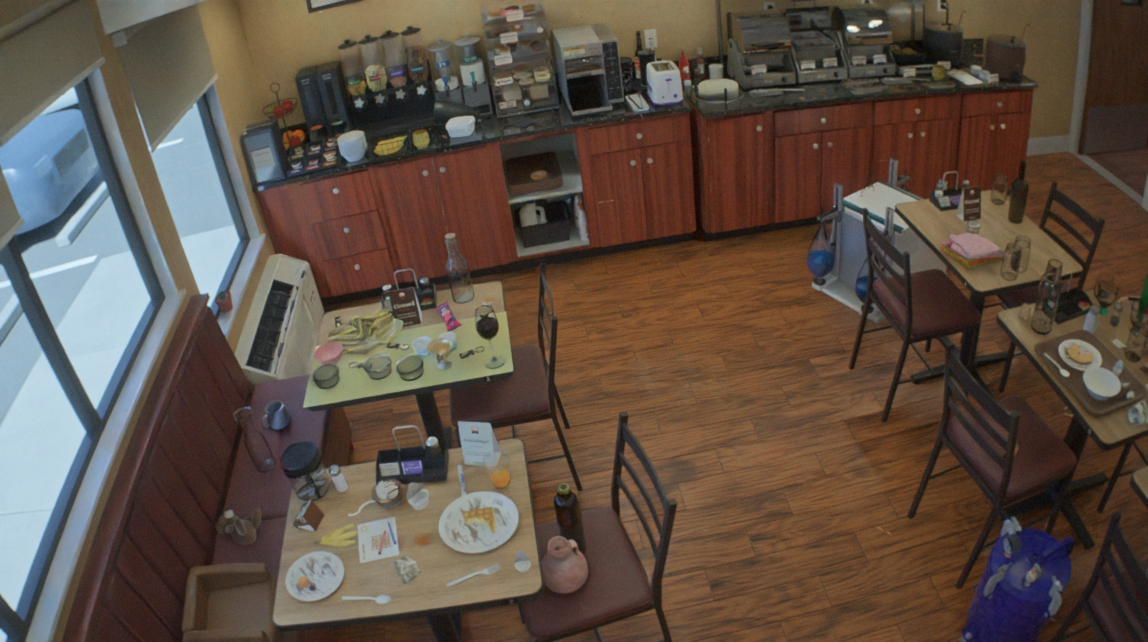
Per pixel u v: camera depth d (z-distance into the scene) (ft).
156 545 7.421
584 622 7.272
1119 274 12.912
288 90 14.764
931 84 13.965
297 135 14.646
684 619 8.844
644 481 10.753
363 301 15.536
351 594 6.742
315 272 14.898
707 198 14.868
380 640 9.088
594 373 12.794
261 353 12.053
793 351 12.553
